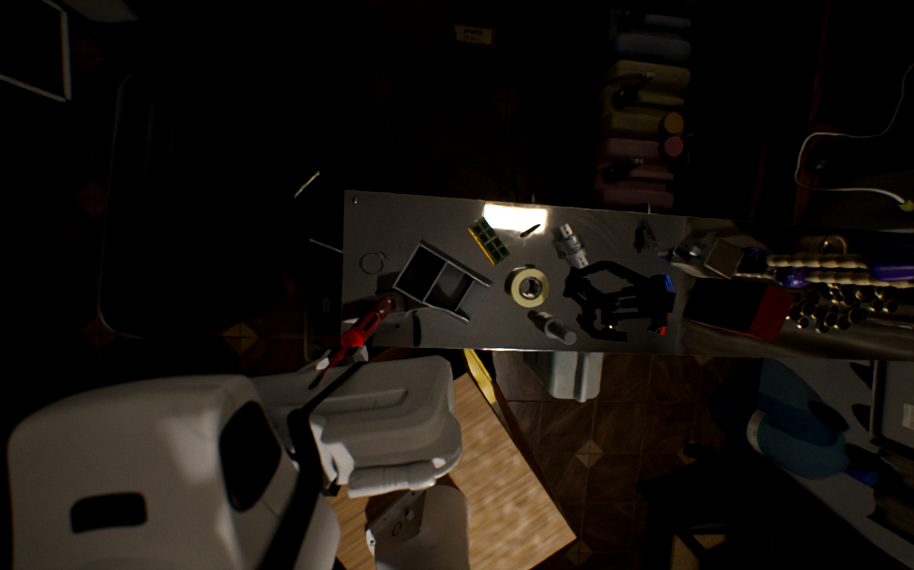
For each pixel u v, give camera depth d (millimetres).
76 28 1097
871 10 713
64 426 83
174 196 355
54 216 1146
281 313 1256
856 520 1145
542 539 612
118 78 1123
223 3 1128
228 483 86
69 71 1090
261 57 1160
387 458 149
